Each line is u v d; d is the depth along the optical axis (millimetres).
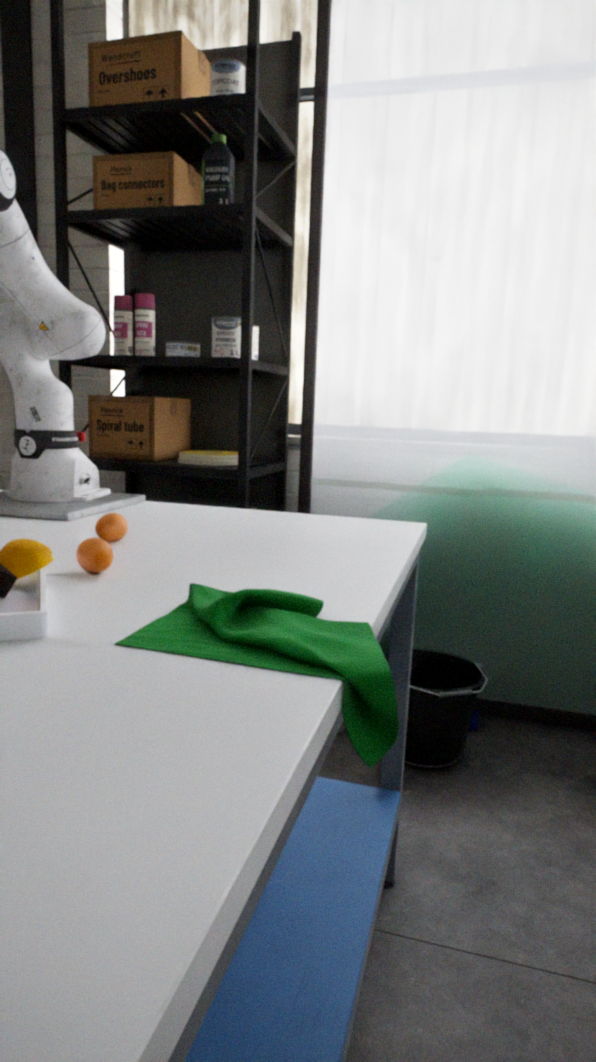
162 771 408
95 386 2815
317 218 2207
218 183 2145
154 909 296
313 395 2311
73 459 1361
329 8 2097
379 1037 1114
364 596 808
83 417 2854
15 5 2632
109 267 2712
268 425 2590
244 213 2030
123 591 790
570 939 1339
